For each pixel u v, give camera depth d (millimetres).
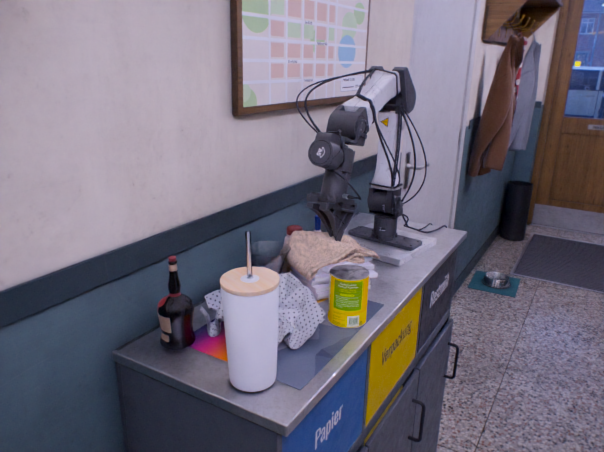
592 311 3155
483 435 2089
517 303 3238
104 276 841
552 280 3579
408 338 1270
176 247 978
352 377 973
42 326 767
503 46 3292
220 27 983
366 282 967
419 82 2073
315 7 1229
